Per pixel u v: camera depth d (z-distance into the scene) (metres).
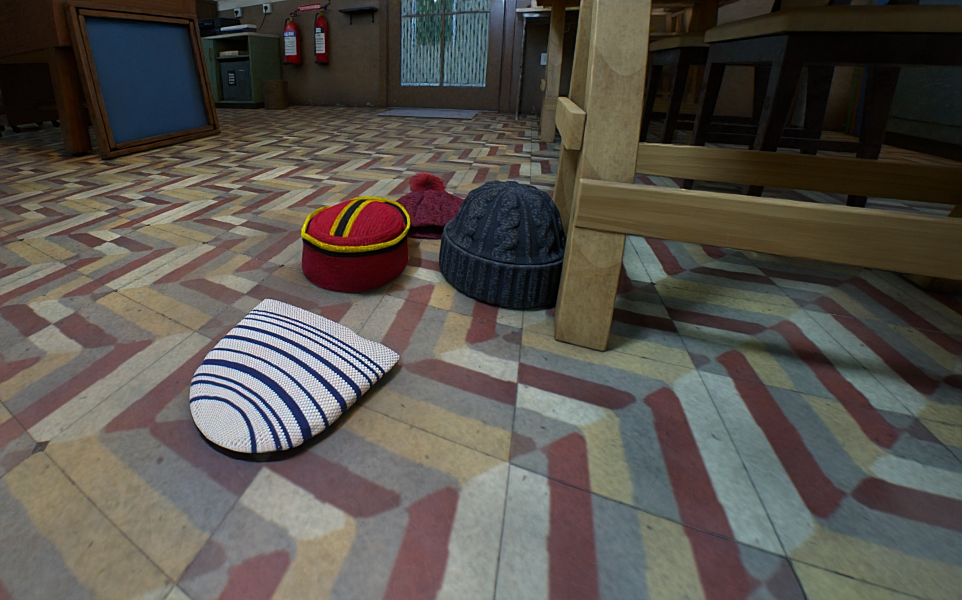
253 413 0.335
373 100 3.330
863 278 0.512
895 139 1.462
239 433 0.318
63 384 0.384
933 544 0.196
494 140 1.731
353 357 0.399
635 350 0.415
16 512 0.254
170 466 0.300
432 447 0.316
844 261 0.308
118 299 0.547
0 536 0.237
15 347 0.437
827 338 0.398
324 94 3.555
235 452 0.315
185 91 1.910
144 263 0.658
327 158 1.440
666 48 1.139
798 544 0.213
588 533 0.240
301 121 2.521
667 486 0.264
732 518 0.236
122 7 1.568
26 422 0.334
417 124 2.273
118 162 1.462
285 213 0.893
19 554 0.227
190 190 1.080
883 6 0.512
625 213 0.397
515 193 0.539
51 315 0.503
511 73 2.722
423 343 0.451
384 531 0.251
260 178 1.191
